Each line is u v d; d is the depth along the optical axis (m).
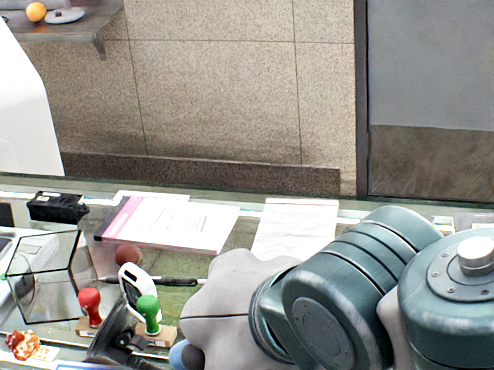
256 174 2.827
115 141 2.920
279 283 0.428
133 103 2.809
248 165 2.815
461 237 0.327
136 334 0.772
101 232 1.010
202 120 2.775
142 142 2.891
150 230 1.006
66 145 2.992
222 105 2.721
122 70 2.745
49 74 2.833
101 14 2.542
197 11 2.549
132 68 2.730
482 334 0.275
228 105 2.715
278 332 0.415
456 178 2.644
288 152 2.757
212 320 0.480
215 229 0.996
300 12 2.461
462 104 2.493
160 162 2.907
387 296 0.336
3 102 1.670
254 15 2.507
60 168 1.803
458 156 2.597
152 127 2.845
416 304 0.296
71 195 1.057
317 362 0.405
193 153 2.860
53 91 2.870
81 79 2.809
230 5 2.508
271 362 0.462
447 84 2.469
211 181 2.895
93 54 2.739
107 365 0.782
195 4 2.537
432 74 2.464
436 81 2.473
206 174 2.883
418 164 2.653
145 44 2.665
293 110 2.661
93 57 2.745
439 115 2.535
